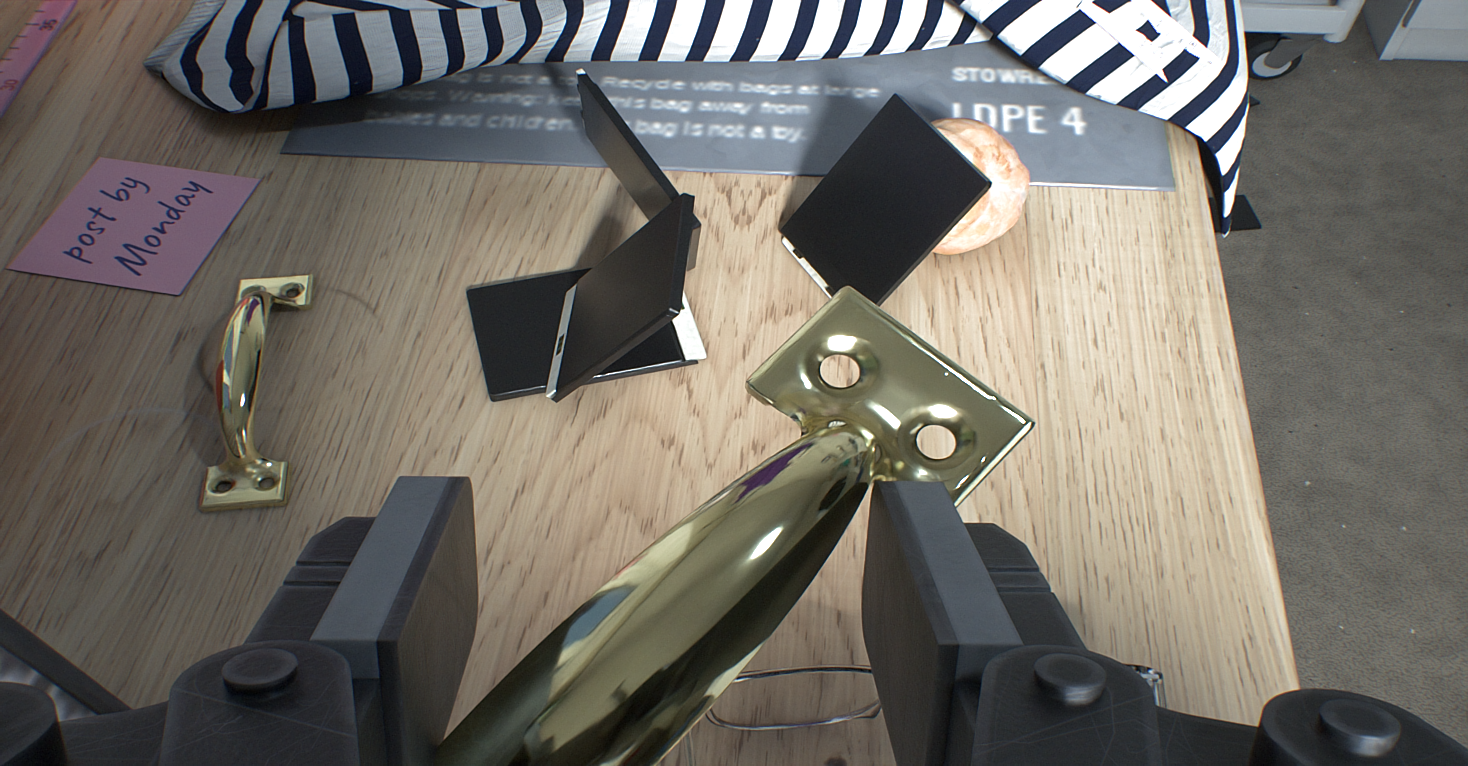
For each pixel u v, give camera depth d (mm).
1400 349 1404
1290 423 1345
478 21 577
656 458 458
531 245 526
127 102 590
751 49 570
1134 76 552
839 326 152
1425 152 1599
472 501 135
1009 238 522
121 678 410
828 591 423
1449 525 1263
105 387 485
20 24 629
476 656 412
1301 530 1264
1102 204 533
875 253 485
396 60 561
